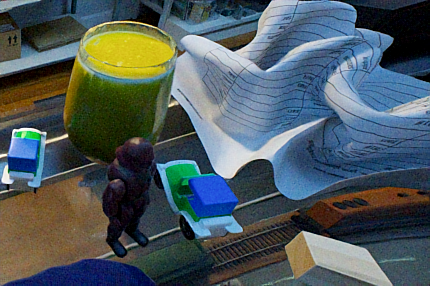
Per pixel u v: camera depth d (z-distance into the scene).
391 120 0.246
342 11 0.307
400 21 0.351
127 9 2.430
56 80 2.005
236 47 2.138
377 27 0.348
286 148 0.258
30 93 1.929
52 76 2.035
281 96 0.291
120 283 0.229
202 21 2.130
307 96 0.299
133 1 2.420
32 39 1.979
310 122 0.269
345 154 0.270
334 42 0.273
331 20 0.313
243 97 0.297
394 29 0.357
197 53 0.328
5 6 1.595
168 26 2.199
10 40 1.822
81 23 2.156
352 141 0.258
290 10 0.309
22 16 2.203
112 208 0.221
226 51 0.308
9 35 1.802
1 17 1.908
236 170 0.293
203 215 0.239
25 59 1.900
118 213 0.230
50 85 1.974
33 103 1.864
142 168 0.205
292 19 0.310
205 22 2.129
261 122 0.305
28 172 0.276
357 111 0.251
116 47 0.267
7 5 1.602
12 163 0.273
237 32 2.224
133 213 0.243
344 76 0.264
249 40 2.189
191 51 0.334
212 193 0.236
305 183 0.280
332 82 0.266
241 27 2.207
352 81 0.266
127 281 0.230
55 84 1.977
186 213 0.250
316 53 0.277
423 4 0.343
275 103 0.293
